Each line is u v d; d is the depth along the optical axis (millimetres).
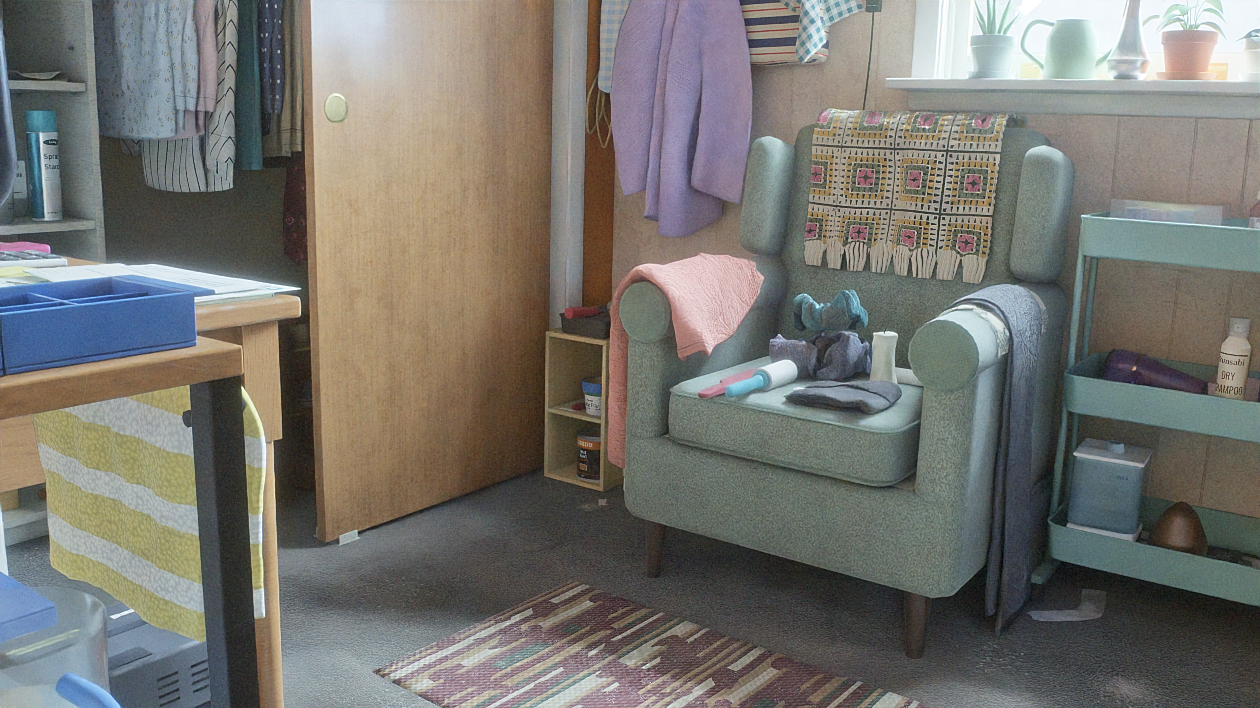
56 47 2335
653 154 2671
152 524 665
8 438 895
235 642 570
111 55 2462
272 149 2573
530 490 2782
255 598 678
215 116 2406
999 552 1966
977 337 1757
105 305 499
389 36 2293
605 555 2366
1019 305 1922
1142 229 1904
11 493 2324
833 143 2380
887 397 1936
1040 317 1988
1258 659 1930
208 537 558
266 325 1080
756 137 2706
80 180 2351
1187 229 1859
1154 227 1891
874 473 1858
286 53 2493
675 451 2134
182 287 548
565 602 2112
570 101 2779
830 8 2499
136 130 2438
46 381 466
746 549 2422
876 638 1999
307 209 2218
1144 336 2232
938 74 2409
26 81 2174
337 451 2341
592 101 2858
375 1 2249
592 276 2967
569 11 2732
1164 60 2058
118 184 2767
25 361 472
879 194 2336
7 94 654
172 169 2536
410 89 2363
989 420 1860
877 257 2341
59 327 482
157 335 522
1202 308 2157
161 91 2343
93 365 491
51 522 746
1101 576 2307
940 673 1869
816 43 2420
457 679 1800
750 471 2036
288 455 2757
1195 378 2095
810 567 2328
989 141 2185
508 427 2794
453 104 2475
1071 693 1804
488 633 1971
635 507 2215
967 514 1834
